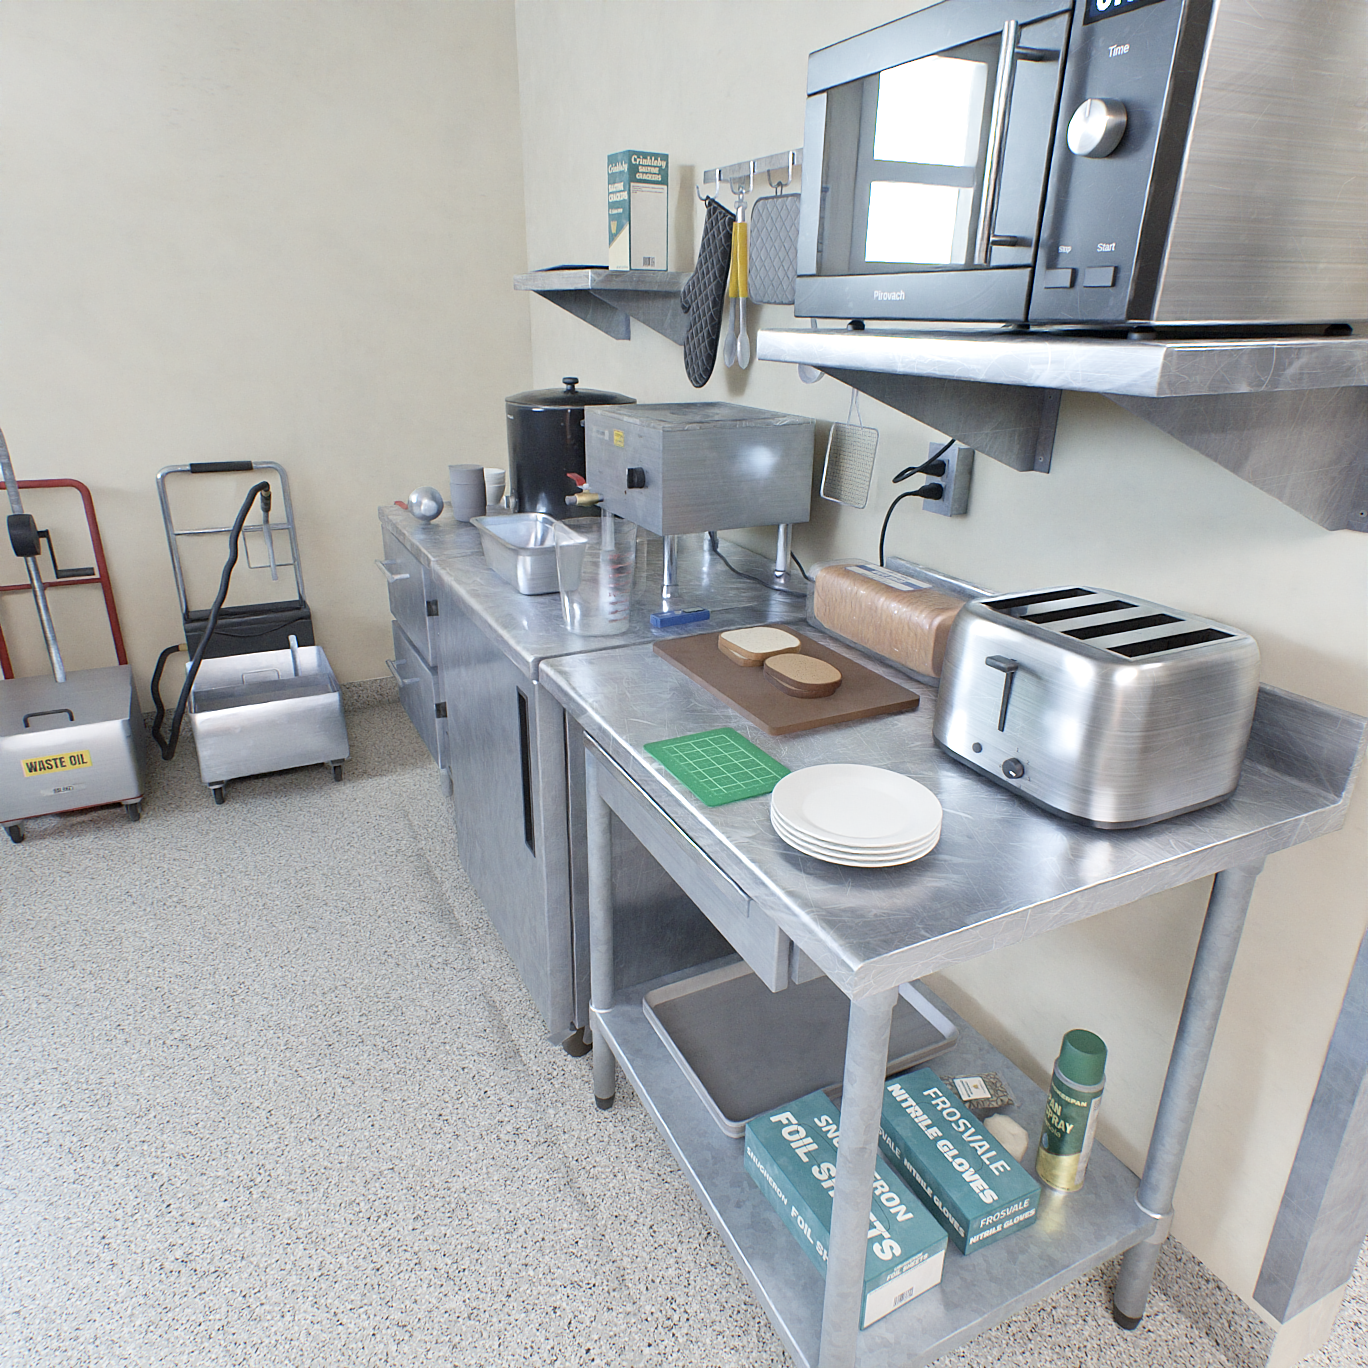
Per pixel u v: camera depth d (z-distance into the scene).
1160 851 1.000
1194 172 0.783
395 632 2.735
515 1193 1.647
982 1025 1.789
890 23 0.998
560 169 2.947
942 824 1.045
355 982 2.147
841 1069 1.567
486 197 3.209
